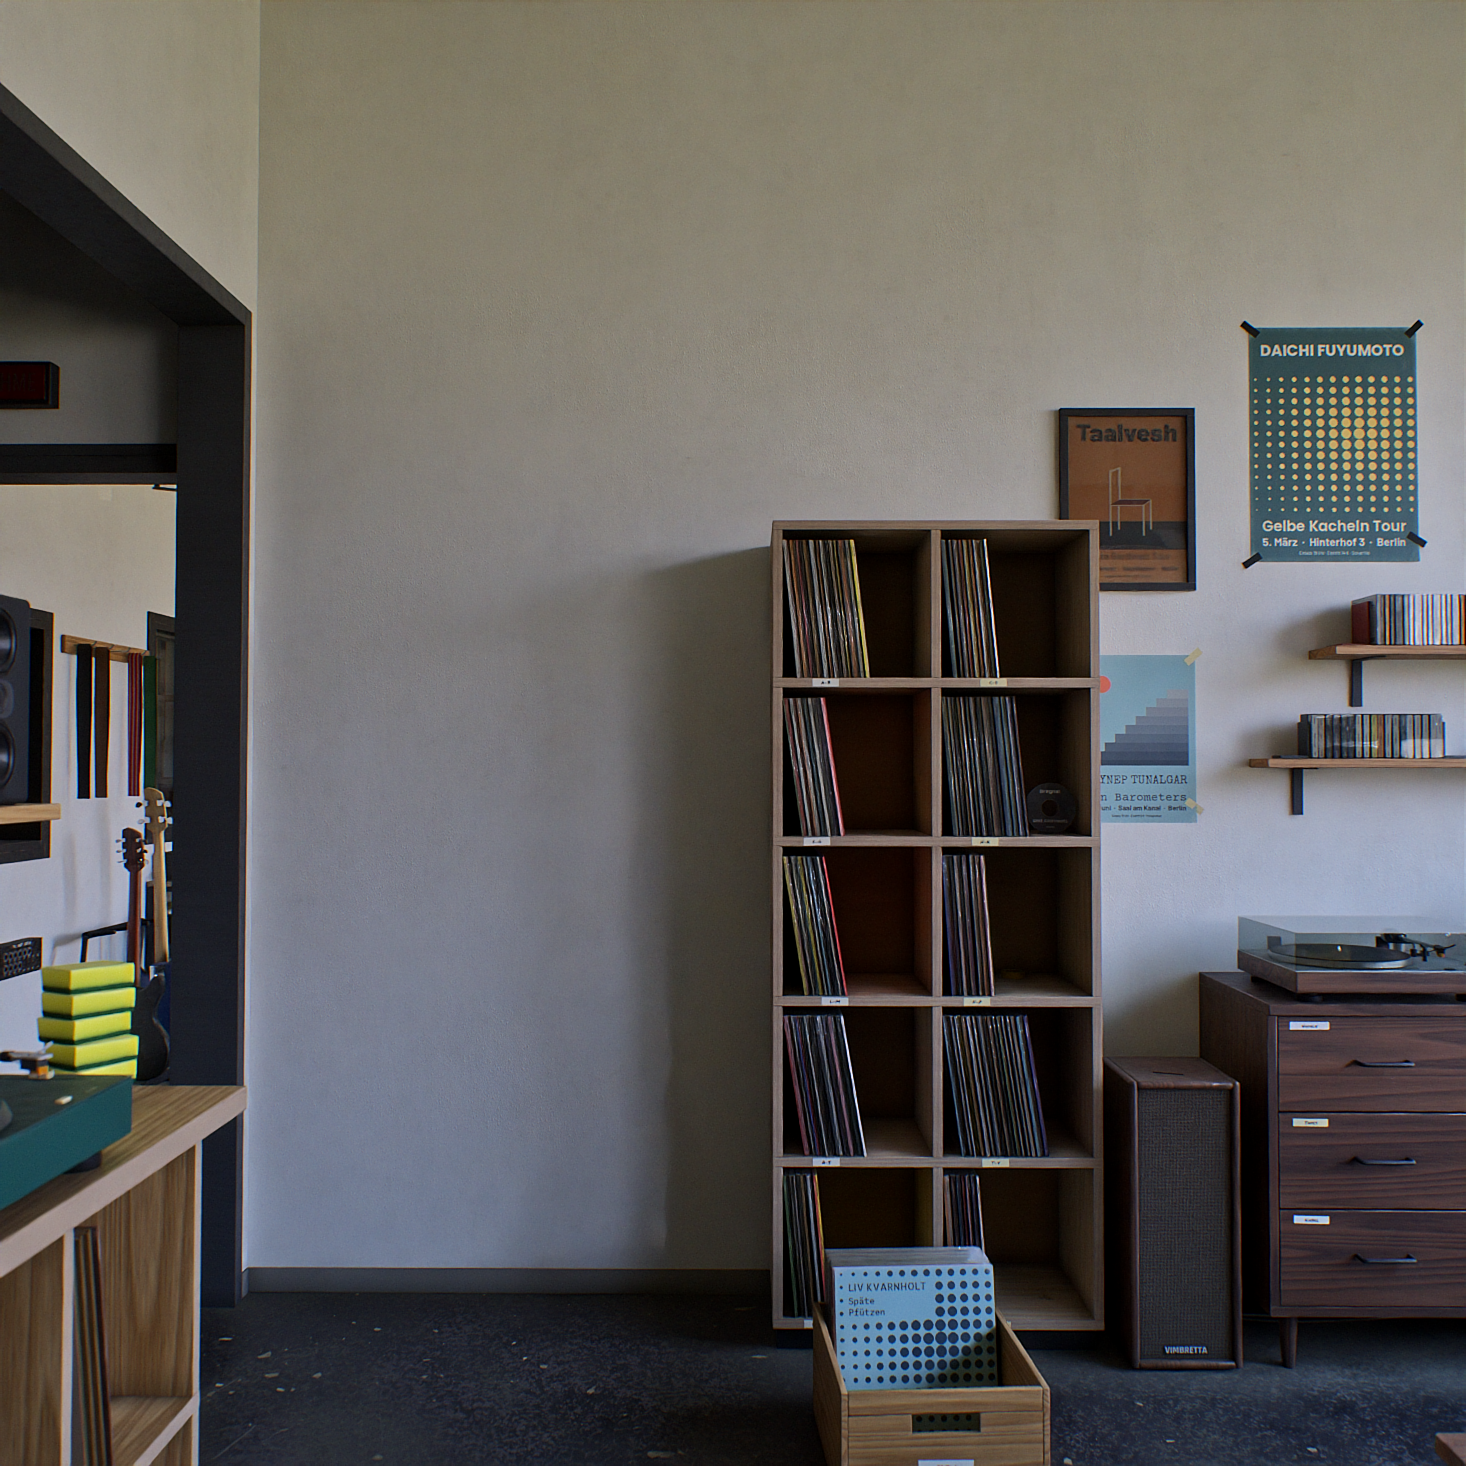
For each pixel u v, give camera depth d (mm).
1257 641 3505
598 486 3533
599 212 3552
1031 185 3543
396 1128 3492
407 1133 3492
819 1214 3131
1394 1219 3003
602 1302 3417
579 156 3557
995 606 3504
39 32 2462
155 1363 1848
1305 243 3532
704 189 3551
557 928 3502
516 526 3532
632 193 3553
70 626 5468
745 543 3525
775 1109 3124
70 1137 1438
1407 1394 2921
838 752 3497
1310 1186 3007
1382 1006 3006
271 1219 3489
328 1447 2690
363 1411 2840
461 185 3558
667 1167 3483
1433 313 3523
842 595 3170
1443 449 3513
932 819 3138
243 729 3438
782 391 3535
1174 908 3488
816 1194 3125
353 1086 3496
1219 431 3520
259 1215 3490
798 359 3537
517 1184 3485
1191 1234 3043
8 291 3562
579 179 3555
